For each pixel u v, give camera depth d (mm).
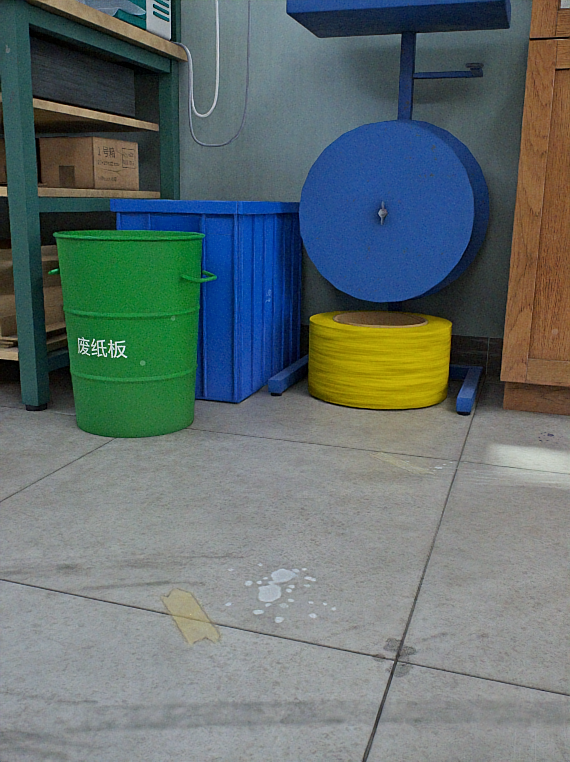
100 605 795
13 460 1228
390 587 844
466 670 696
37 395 1497
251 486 1135
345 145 1590
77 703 640
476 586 849
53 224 2201
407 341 1526
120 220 1572
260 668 693
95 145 1728
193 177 2031
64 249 1298
